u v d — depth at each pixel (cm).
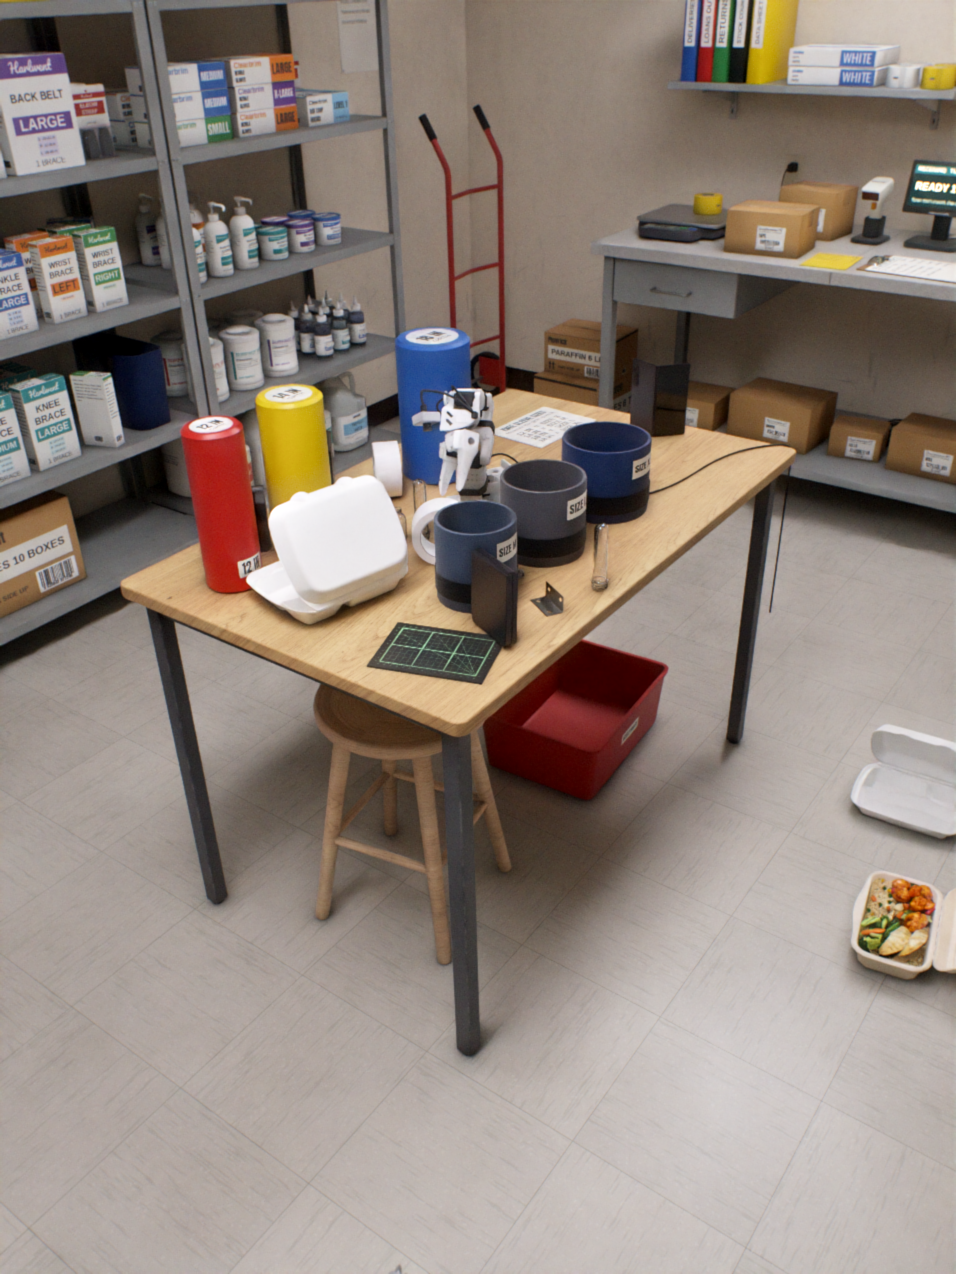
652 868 233.1
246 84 310.5
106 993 207.8
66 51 305.9
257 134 319.0
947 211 340.8
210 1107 186.4
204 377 324.7
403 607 177.8
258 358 344.3
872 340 395.3
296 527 166.2
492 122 446.7
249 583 178.7
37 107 262.6
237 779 262.1
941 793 249.1
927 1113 182.3
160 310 302.2
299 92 342.0
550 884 229.8
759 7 342.5
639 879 230.4
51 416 290.9
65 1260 164.7
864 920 212.0
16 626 294.8
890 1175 173.2
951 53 342.2
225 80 303.8
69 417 295.6
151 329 356.5
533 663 162.6
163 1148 180.1
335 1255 164.4
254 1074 191.8
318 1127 182.7
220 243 318.3
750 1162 175.6
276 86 319.3
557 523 184.2
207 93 300.5
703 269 350.4
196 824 215.3
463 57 439.7
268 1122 183.7
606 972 209.4
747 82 354.4
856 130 367.9
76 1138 182.0
